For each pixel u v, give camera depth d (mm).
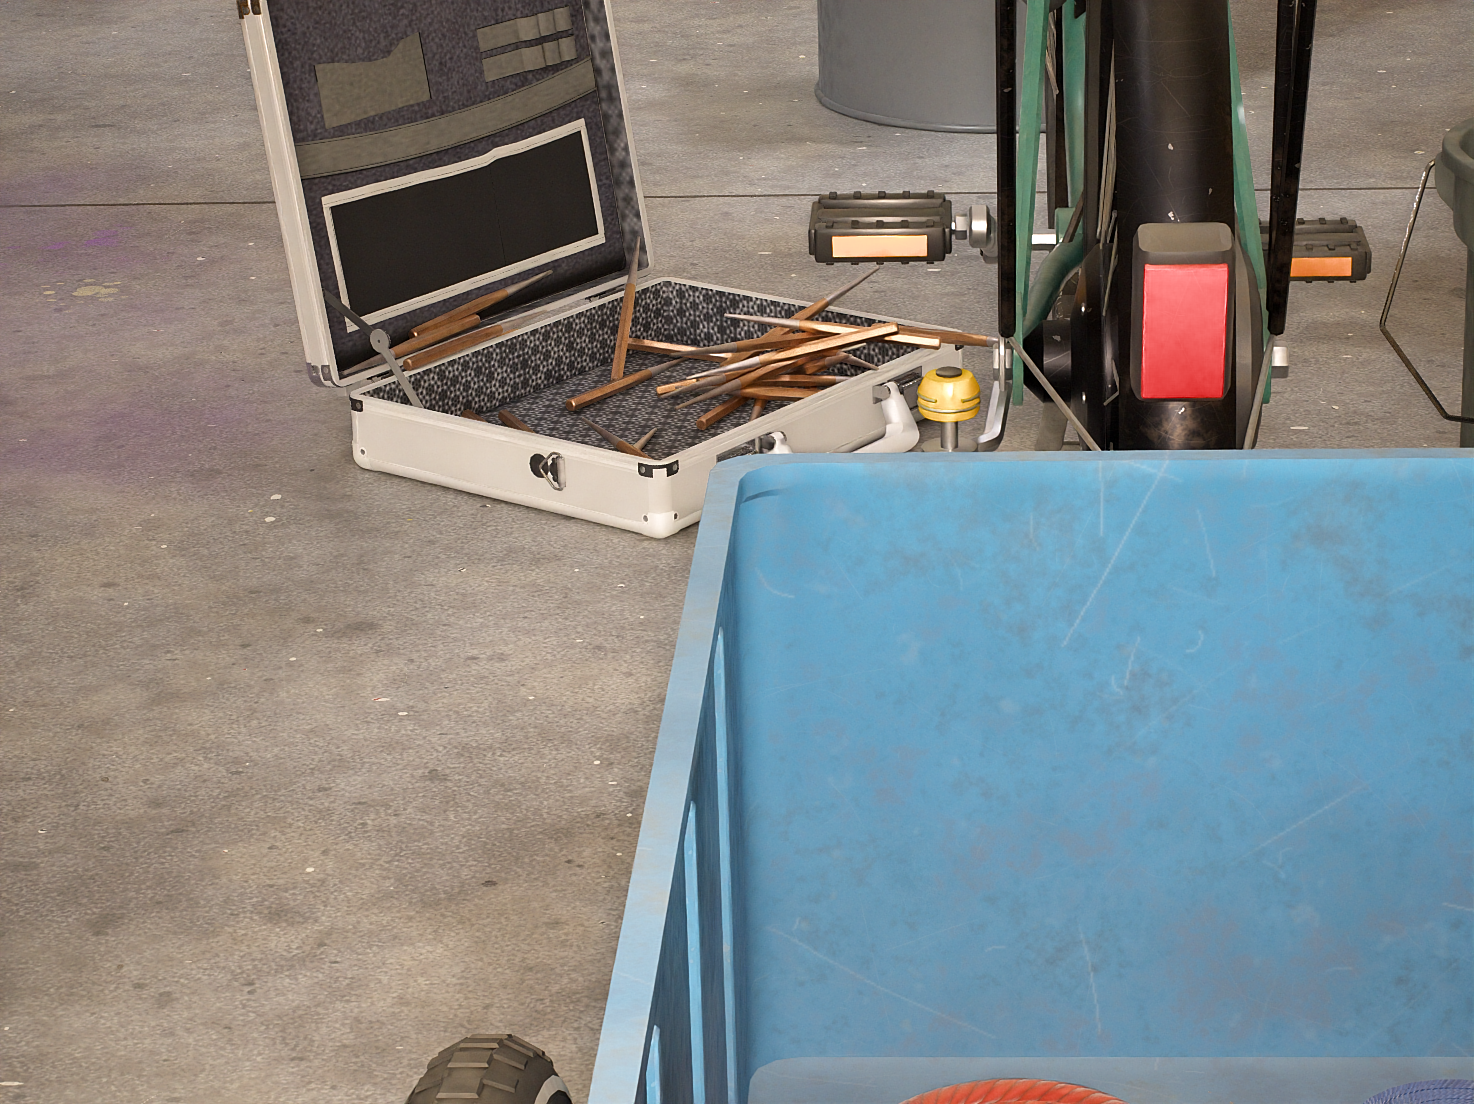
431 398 3047
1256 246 2048
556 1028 2032
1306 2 1811
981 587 1396
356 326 3012
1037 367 2011
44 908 2200
